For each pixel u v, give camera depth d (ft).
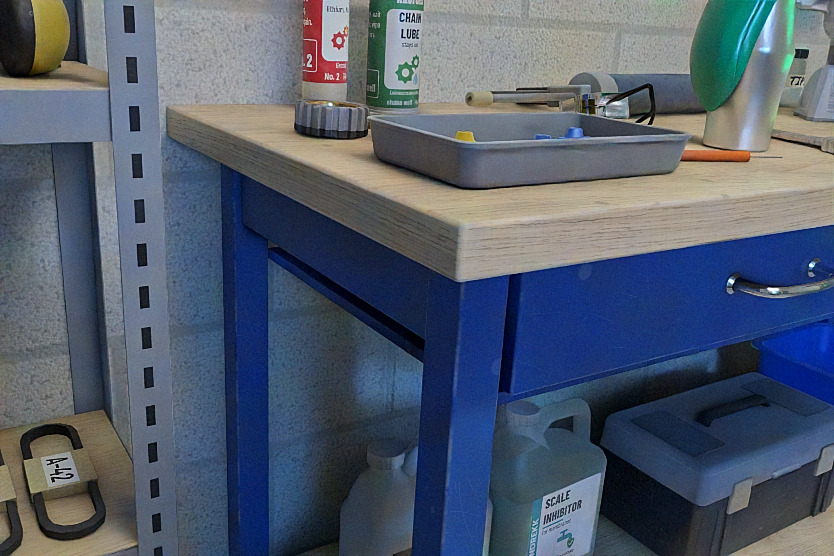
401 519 3.141
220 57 3.165
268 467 3.497
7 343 3.046
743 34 2.567
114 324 3.250
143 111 2.111
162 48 3.037
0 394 3.088
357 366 3.982
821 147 2.875
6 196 2.895
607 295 2.117
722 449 3.931
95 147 3.011
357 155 2.224
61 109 2.010
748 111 2.677
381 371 4.074
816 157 2.705
